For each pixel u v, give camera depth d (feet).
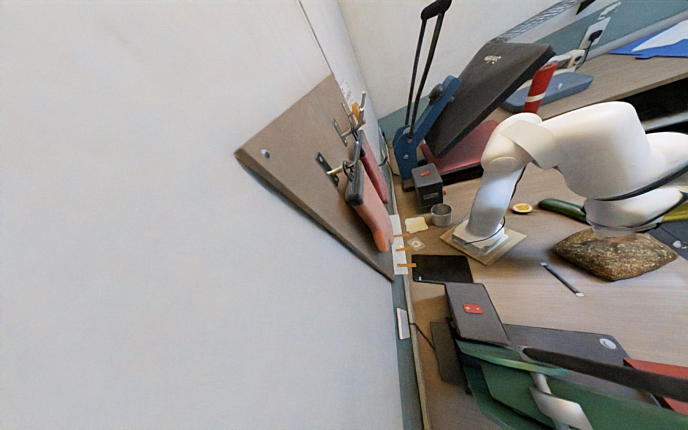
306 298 0.492
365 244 0.950
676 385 0.305
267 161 0.418
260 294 0.368
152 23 0.307
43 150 0.184
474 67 1.979
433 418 1.350
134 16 0.285
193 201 0.297
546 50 1.333
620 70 2.608
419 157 3.743
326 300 0.576
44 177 0.181
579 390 0.509
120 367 0.194
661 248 1.217
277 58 0.670
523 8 2.722
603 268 1.321
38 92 0.189
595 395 0.481
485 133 2.606
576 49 3.037
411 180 3.142
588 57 3.076
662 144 0.740
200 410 0.243
